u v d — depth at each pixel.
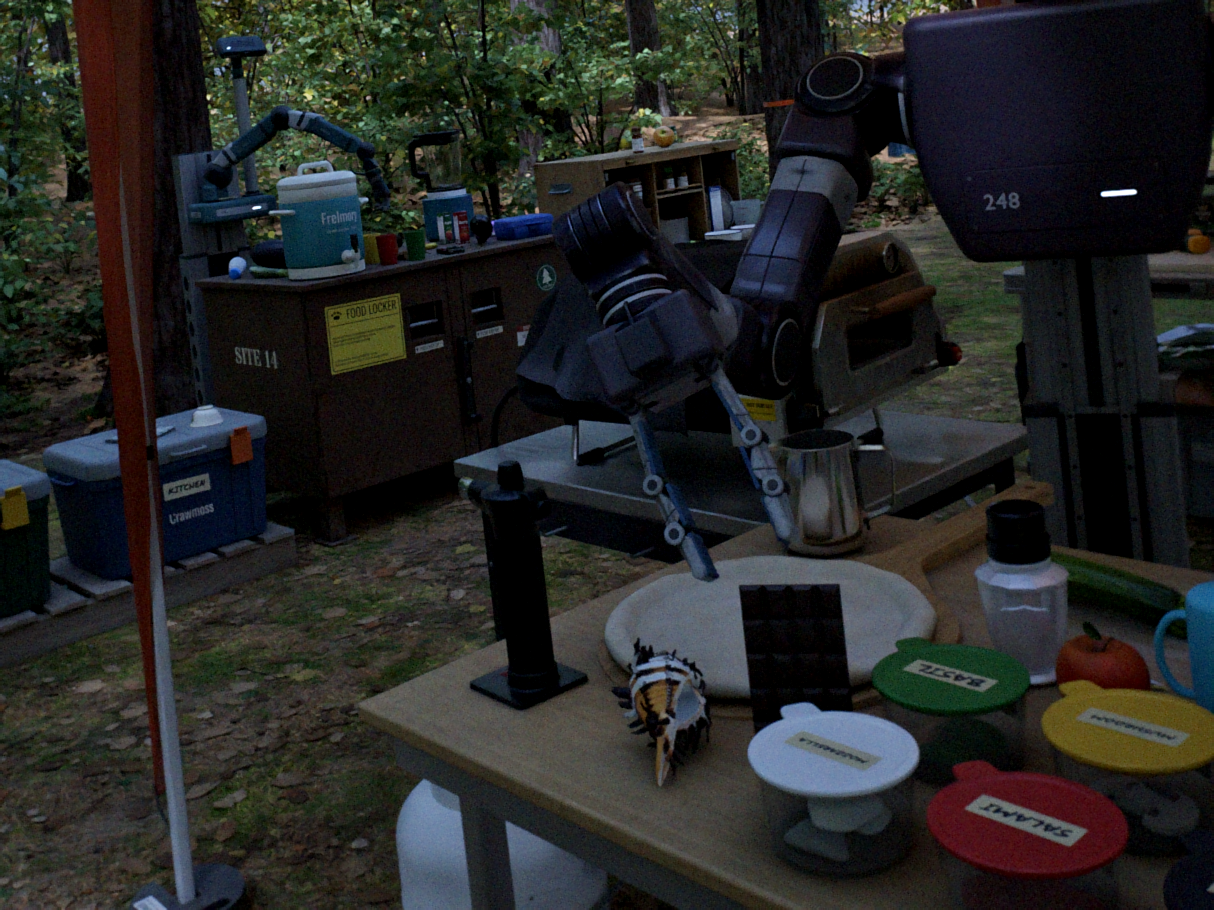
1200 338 3.265
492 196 11.084
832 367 1.981
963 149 1.426
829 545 1.335
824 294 2.020
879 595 1.187
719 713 1.031
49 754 3.115
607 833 0.902
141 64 2.433
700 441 2.397
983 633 1.126
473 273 4.828
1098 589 1.121
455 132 5.369
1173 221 1.358
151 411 2.429
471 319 4.811
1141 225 1.371
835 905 0.780
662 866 0.866
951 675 0.928
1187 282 3.002
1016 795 0.769
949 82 1.426
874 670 0.948
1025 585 1.010
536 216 5.118
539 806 0.956
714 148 5.653
